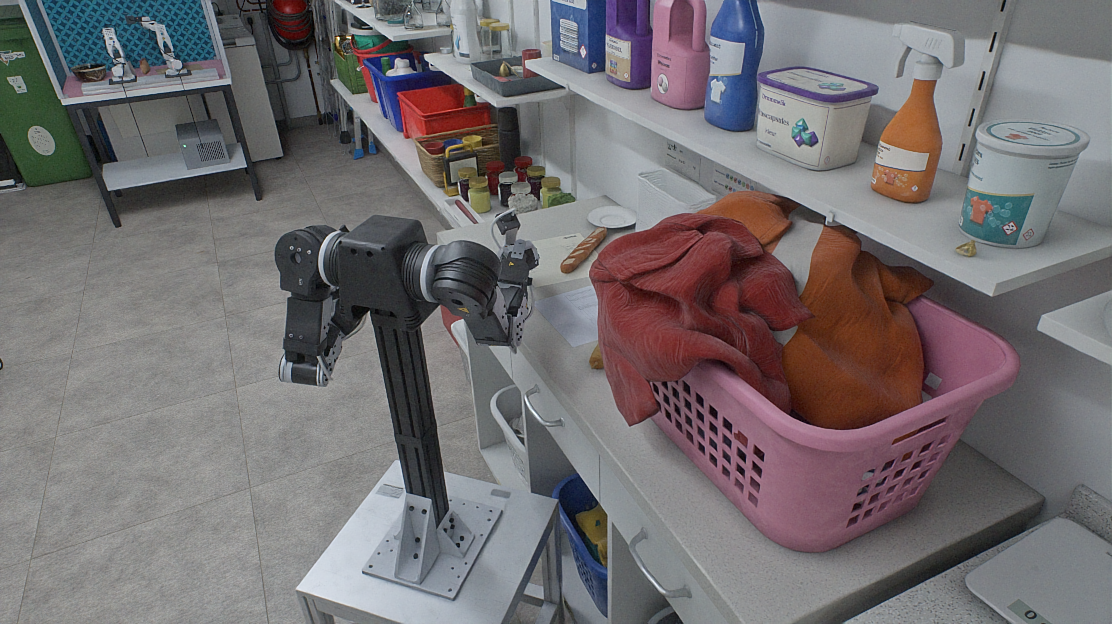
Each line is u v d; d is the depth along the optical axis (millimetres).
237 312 3435
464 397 2808
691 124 1351
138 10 4398
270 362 3067
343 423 2704
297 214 4417
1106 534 1020
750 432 972
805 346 1001
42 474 2542
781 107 1142
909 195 997
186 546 2238
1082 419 1026
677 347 957
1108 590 934
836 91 1078
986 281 823
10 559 2231
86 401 2888
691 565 1038
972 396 901
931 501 1104
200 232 4240
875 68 1188
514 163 2586
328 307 1331
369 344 3155
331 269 1234
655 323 1012
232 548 2222
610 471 1307
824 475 908
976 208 887
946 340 1065
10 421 2801
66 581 2150
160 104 4714
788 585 986
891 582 1012
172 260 3937
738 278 1020
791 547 1031
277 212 4455
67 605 2079
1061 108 947
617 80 1593
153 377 3009
